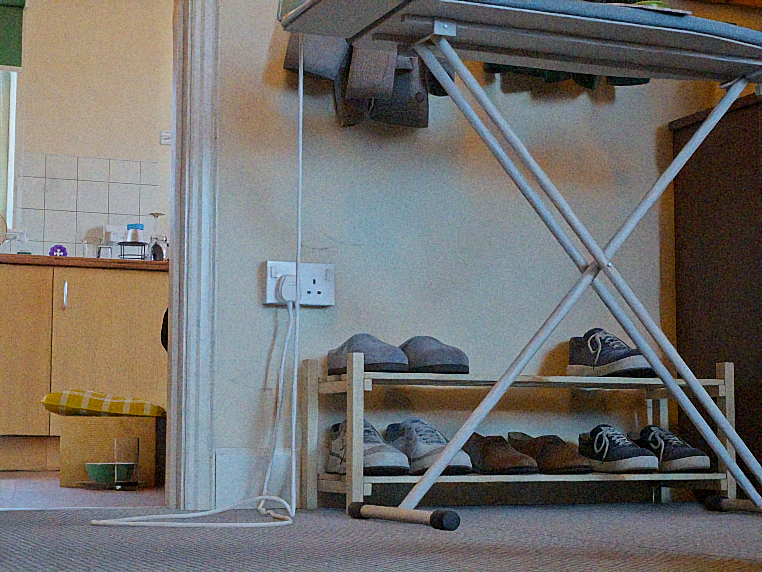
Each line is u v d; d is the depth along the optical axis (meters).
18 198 6.816
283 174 3.004
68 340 6.246
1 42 6.834
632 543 1.949
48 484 4.422
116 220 6.986
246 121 2.984
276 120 3.009
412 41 2.546
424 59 2.526
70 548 1.836
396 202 3.097
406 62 2.932
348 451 2.687
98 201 6.961
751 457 2.622
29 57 6.898
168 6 7.365
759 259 3.047
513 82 3.234
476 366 3.134
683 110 3.403
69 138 6.936
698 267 3.245
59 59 6.952
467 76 2.471
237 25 2.995
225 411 2.910
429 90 3.055
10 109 6.989
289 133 3.018
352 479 2.665
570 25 2.472
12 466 6.157
